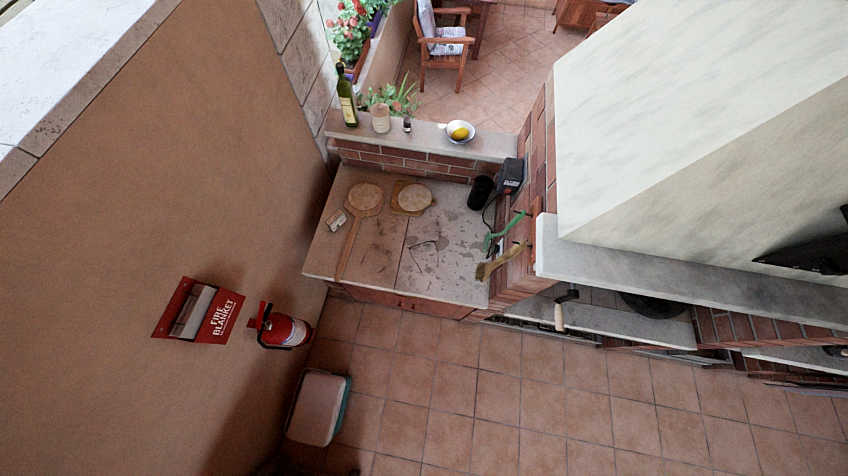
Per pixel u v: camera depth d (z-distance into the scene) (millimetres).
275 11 1052
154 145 712
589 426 1902
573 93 887
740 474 1807
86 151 579
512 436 1874
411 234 1492
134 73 640
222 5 837
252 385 1376
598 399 1967
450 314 1943
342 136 1361
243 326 1218
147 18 647
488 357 2067
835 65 435
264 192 1199
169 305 833
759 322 1135
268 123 1145
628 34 789
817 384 1446
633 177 635
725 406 1960
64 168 550
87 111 570
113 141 623
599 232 706
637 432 1892
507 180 1141
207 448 1124
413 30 4086
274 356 1549
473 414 1921
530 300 1439
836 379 1621
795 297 688
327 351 2070
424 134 1347
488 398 1961
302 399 1650
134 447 805
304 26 1265
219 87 877
